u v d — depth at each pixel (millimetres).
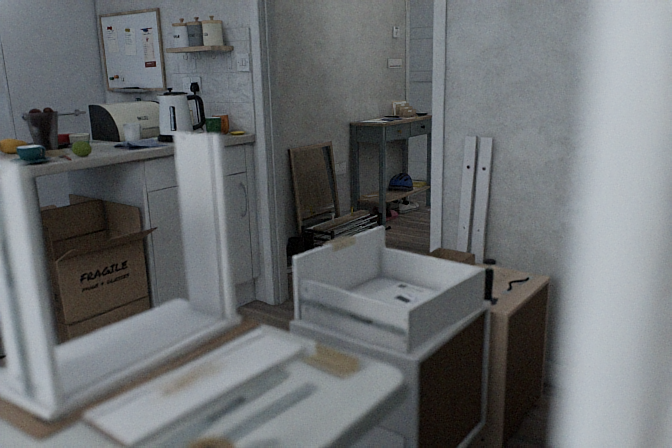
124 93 3631
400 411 1488
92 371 980
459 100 2352
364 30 4759
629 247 225
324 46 4391
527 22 2134
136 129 2795
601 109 223
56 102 3512
